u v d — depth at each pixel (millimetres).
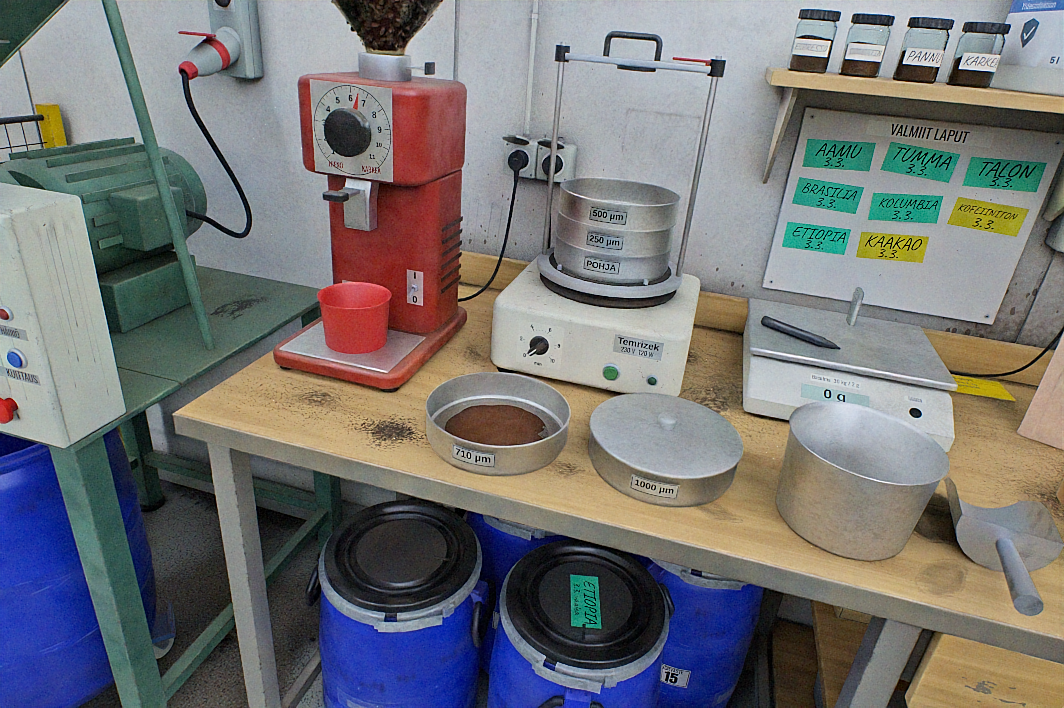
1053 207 1126
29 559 1111
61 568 1153
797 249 1288
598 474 880
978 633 711
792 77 959
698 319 1372
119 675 1175
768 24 1164
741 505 844
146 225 1208
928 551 793
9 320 848
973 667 735
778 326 1137
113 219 1198
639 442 858
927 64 973
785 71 975
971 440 1038
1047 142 1108
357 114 931
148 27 1504
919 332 1193
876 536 746
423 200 1049
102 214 1183
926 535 819
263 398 985
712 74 990
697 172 1057
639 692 1086
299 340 1083
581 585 1173
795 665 1483
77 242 889
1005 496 908
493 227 1460
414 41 1348
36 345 859
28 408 914
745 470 915
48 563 1135
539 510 814
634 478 823
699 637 1296
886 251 1244
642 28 1222
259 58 1446
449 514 1307
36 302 850
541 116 1336
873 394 1019
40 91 1657
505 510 829
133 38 1525
